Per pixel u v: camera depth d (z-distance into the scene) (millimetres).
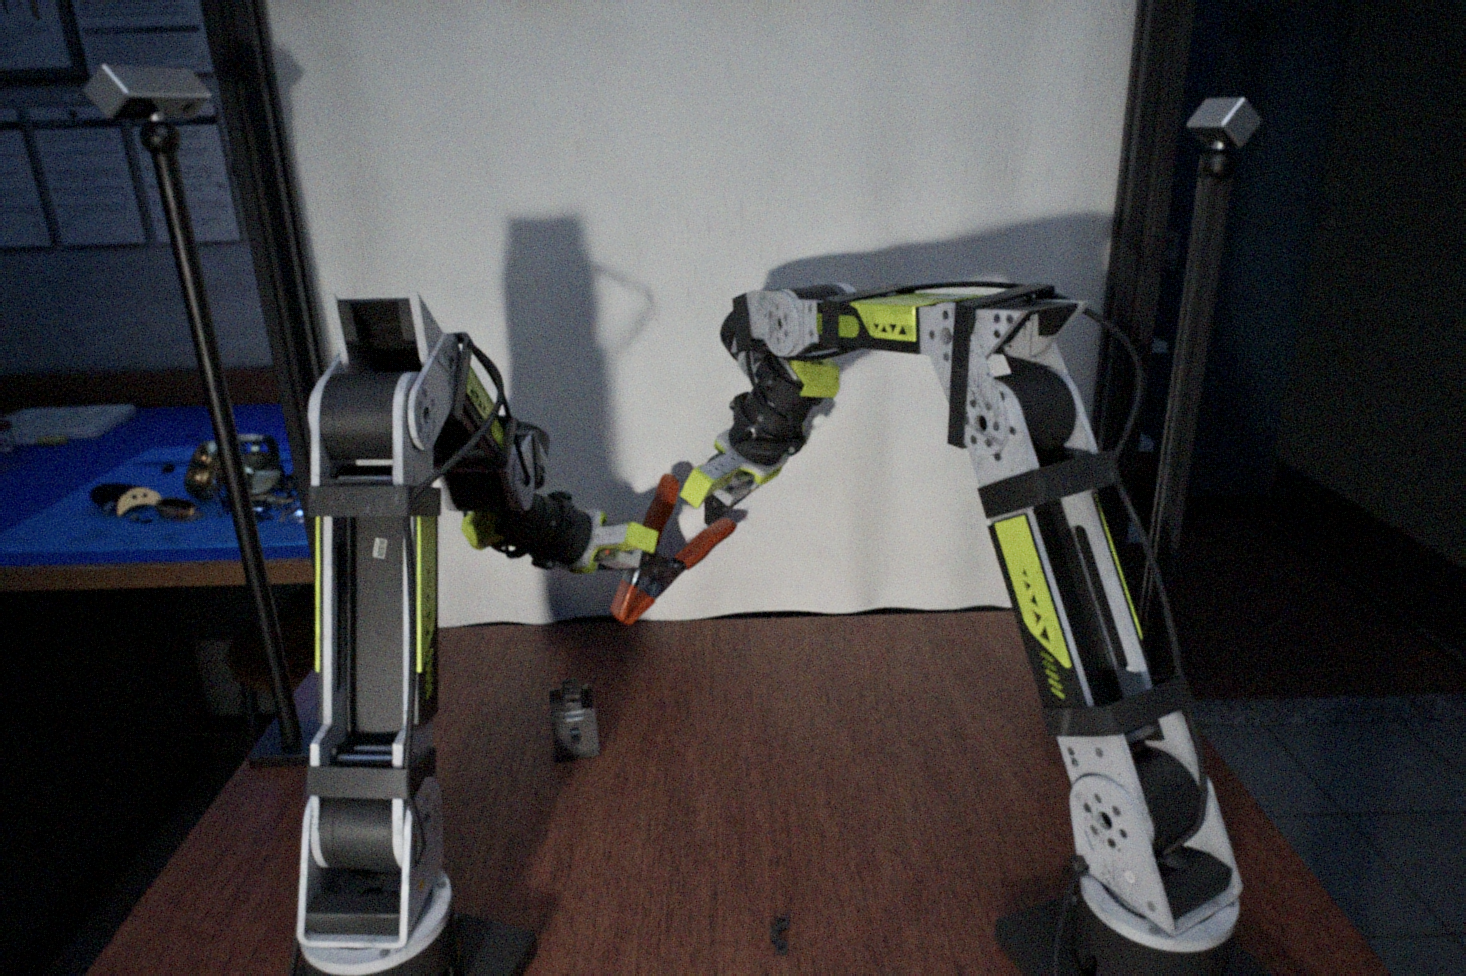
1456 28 2334
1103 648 664
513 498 858
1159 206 962
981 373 635
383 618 659
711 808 846
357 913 603
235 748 2172
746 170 1000
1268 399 3142
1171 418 868
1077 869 640
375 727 658
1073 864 641
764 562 1159
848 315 748
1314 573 2877
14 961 1562
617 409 1083
